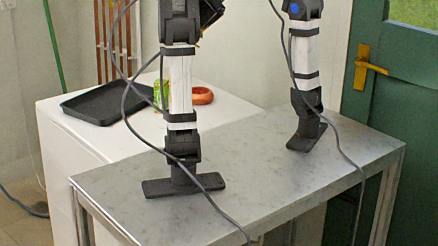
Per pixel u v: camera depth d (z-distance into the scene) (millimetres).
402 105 1730
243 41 2124
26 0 2676
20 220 2634
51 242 2489
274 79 2069
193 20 1222
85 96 1841
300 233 2209
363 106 1824
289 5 1450
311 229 2159
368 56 1751
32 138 2965
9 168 2911
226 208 1249
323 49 1872
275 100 2097
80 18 2902
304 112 1522
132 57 2577
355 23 1752
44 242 2486
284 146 1533
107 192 1296
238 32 2128
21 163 2960
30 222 2623
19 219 2641
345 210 2008
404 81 1700
